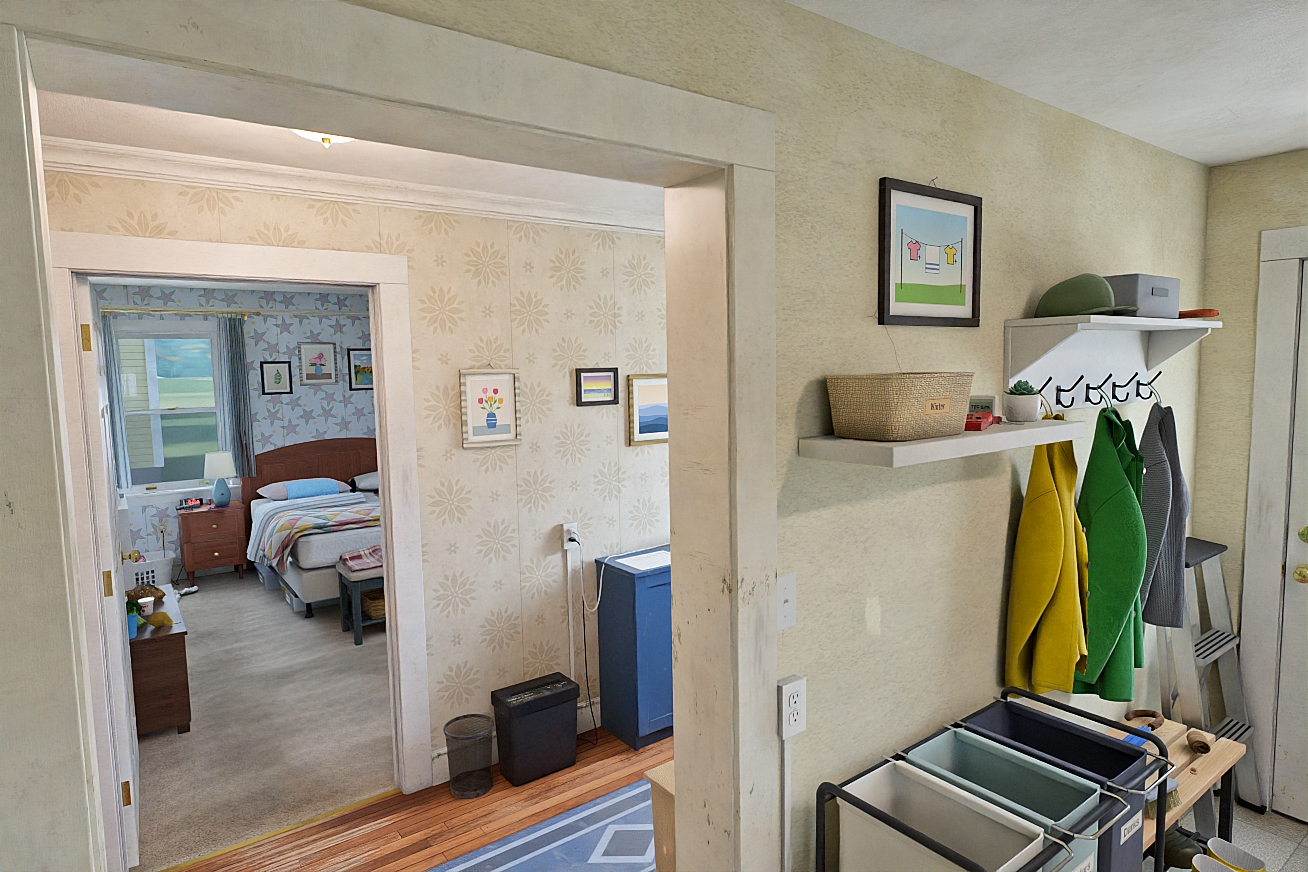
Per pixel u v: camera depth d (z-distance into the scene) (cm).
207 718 372.9
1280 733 276.7
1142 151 246.2
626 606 331.4
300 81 95.0
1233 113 219.5
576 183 288.8
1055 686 198.6
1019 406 182.7
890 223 166.8
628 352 355.5
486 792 302.7
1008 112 196.3
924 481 183.8
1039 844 142.0
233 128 215.8
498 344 315.7
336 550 497.8
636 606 325.7
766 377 146.7
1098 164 228.3
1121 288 205.7
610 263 346.5
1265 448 272.9
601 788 304.6
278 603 555.2
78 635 85.8
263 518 552.1
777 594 154.2
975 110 187.2
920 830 167.2
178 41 86.6
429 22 105.3
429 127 112.2
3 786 81.3
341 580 488.7
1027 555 201.6
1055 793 166.6
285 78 93.9
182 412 624.3
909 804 169.1
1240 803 283.9
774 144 144.2
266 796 303.5
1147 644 274.3
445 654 310.0
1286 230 263.8
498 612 323.3
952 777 163.0
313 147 235.6
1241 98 206.7
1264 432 272.8
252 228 258.5
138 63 87.1
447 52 105.3
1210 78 191.2
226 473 611.8
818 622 163.3
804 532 158.8
